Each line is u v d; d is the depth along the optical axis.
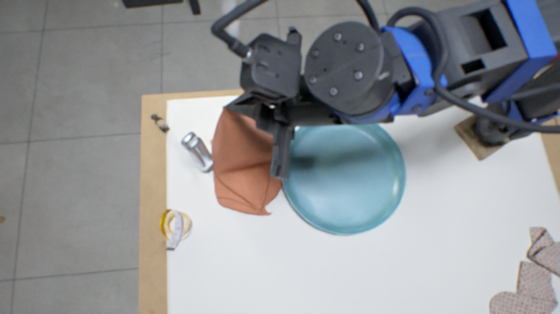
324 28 1.666
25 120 1.437
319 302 0.563
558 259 0.591
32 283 1.259
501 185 0.643
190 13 1.642
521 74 0.251
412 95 0.243
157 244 0.573
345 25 0.231
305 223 0.599
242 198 0.595
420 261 0.593
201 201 0.598
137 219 1.352
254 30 1.637
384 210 0.601
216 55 1.585
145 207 0.589
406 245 0.599
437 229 0.611
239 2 1.679
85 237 1.319
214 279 0.563
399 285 0.579
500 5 0.243
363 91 0.220
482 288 0.586
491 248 0.607
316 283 0.572
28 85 1.484
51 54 1.534
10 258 1.278
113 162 1.411
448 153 0.655
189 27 1.619
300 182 0.613
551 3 0.240
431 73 0.242
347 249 0.591
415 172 0.639
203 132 0.635
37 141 1.415
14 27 1.562
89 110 1.469
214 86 1.539
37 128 1.431
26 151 1.400
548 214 0.633
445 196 0.630
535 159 0.663
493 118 0.242
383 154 0.639
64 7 1.609
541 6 0.241
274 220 0.597
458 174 0.644
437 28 0.235
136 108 1.485
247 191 0.582
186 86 1.530
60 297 1.252
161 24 1.615
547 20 0.238
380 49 0.216
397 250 0.596
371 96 0.232
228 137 0.448
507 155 0.662
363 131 0.648
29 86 1.483
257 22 1.651
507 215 0.627
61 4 1.613
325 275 0.576
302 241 0.590
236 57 1.589
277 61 0.263
